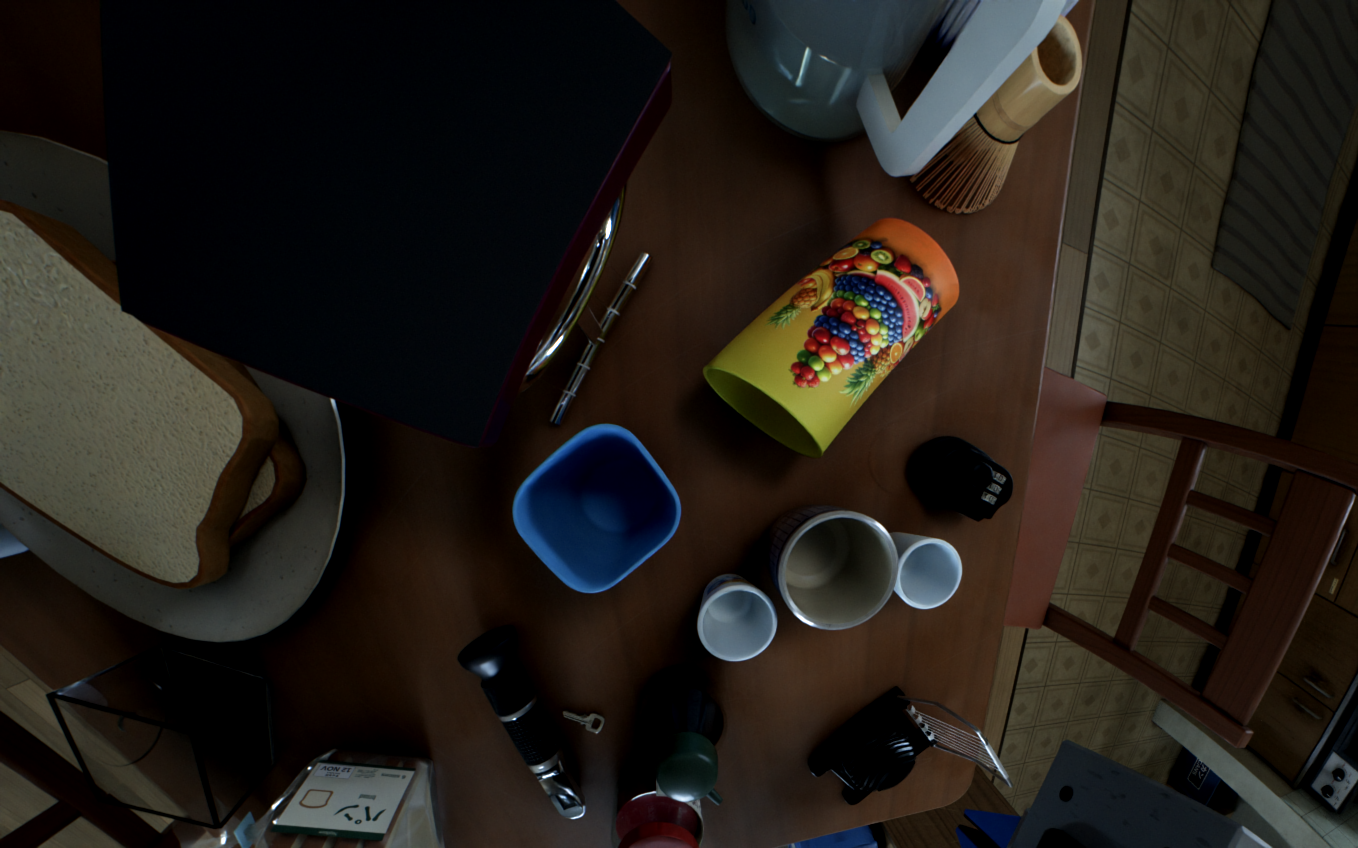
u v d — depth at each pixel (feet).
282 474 0.276
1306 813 4.037
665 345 0.506
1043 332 0.670
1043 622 2.365
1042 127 0.318
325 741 0.626
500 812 1.005
